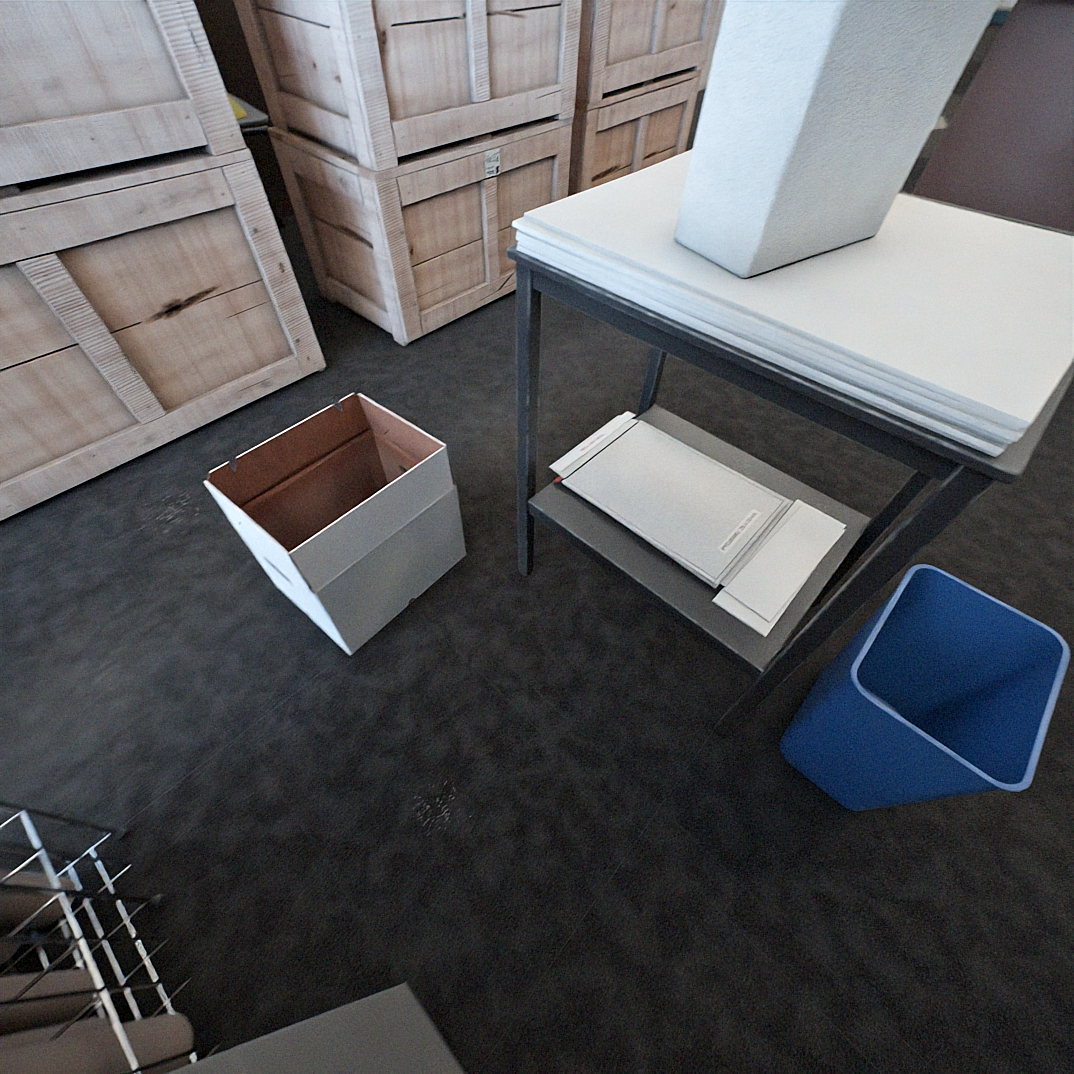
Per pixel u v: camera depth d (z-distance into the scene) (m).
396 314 1.610
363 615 0.962
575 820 0.832
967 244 0.544
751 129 0.425
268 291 1.348
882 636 0.895
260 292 1.334
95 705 0.931
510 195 1.687
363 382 1.560
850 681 0.672
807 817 0.845
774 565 0.837
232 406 1.415
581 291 0.558
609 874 0.788
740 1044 0.680
